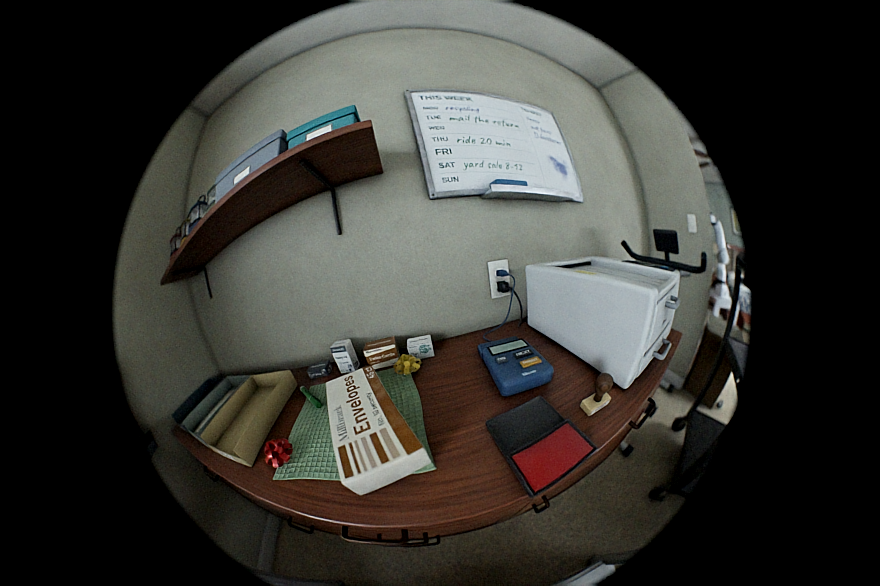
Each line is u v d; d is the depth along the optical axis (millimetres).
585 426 170
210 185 228
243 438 158
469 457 194
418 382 382
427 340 471
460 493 144
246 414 268
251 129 205
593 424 165
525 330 496
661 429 286
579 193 465
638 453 304
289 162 197
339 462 158
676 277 146
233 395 273
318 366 458
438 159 396
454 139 378
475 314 554
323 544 233
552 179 442
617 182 467
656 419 368
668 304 133
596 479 358
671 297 143
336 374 457
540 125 365
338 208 409
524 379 270
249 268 398
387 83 271
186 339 279
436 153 389
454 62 238
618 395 182
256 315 446
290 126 268
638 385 169
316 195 384
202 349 373
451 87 303
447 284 515
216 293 382
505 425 229
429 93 303
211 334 414
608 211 511
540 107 325
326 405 333
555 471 124
